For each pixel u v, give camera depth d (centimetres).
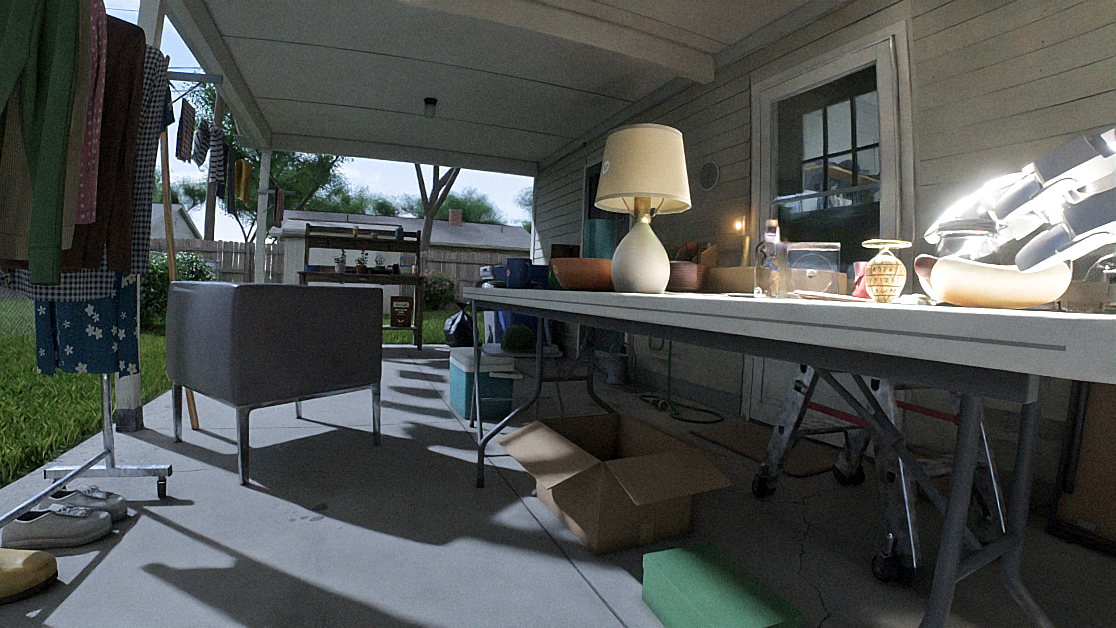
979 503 121.0
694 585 96.4
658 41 296.8
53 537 103.7
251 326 158.6
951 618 94.0
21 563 86.7
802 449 222.8
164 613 87.5
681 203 97.2
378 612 99.3
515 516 152.8
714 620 84.3
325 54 328.4
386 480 175.5
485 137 531.8
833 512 155.1
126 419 196.0
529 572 120.4
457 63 348.3
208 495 146.2
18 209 78.2
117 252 106.6
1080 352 23.9
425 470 188.4
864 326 38.2
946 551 49.7
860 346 38.6
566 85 383.9
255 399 160.7
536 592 111.6
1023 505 57.4
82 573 95.7
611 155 90.0
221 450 188.7
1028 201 31.3
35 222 70.6
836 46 227.5
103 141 102.1
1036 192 30.7
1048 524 129.7
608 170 90.1
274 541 124.0
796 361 49.2
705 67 311.9
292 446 203.2
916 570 104.9
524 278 151.5
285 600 99.1
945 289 39.4
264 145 496.2
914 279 193.8
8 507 119.9
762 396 274.2
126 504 131.1
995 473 119.5
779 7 248.2
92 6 89.4
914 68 189.2
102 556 103.2
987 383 31.4
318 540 127.7
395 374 391.7
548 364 473.4
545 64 347.0
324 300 185.1
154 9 191.0
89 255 102.3
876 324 37.1
